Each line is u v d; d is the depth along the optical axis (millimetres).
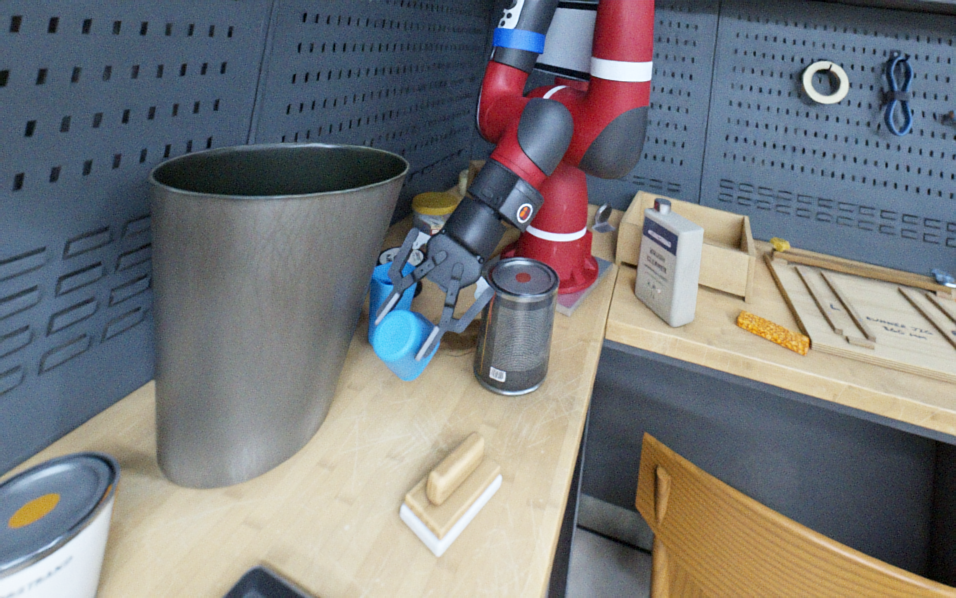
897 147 1287
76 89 464
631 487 1321
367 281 560
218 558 402
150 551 400
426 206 982
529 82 1441
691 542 658
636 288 899
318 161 651
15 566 307
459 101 1334
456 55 1281
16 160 426
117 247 516
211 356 452
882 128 1229
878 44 1252
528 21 797
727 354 774
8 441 443
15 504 344
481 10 1413
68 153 463
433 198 1030
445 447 533
